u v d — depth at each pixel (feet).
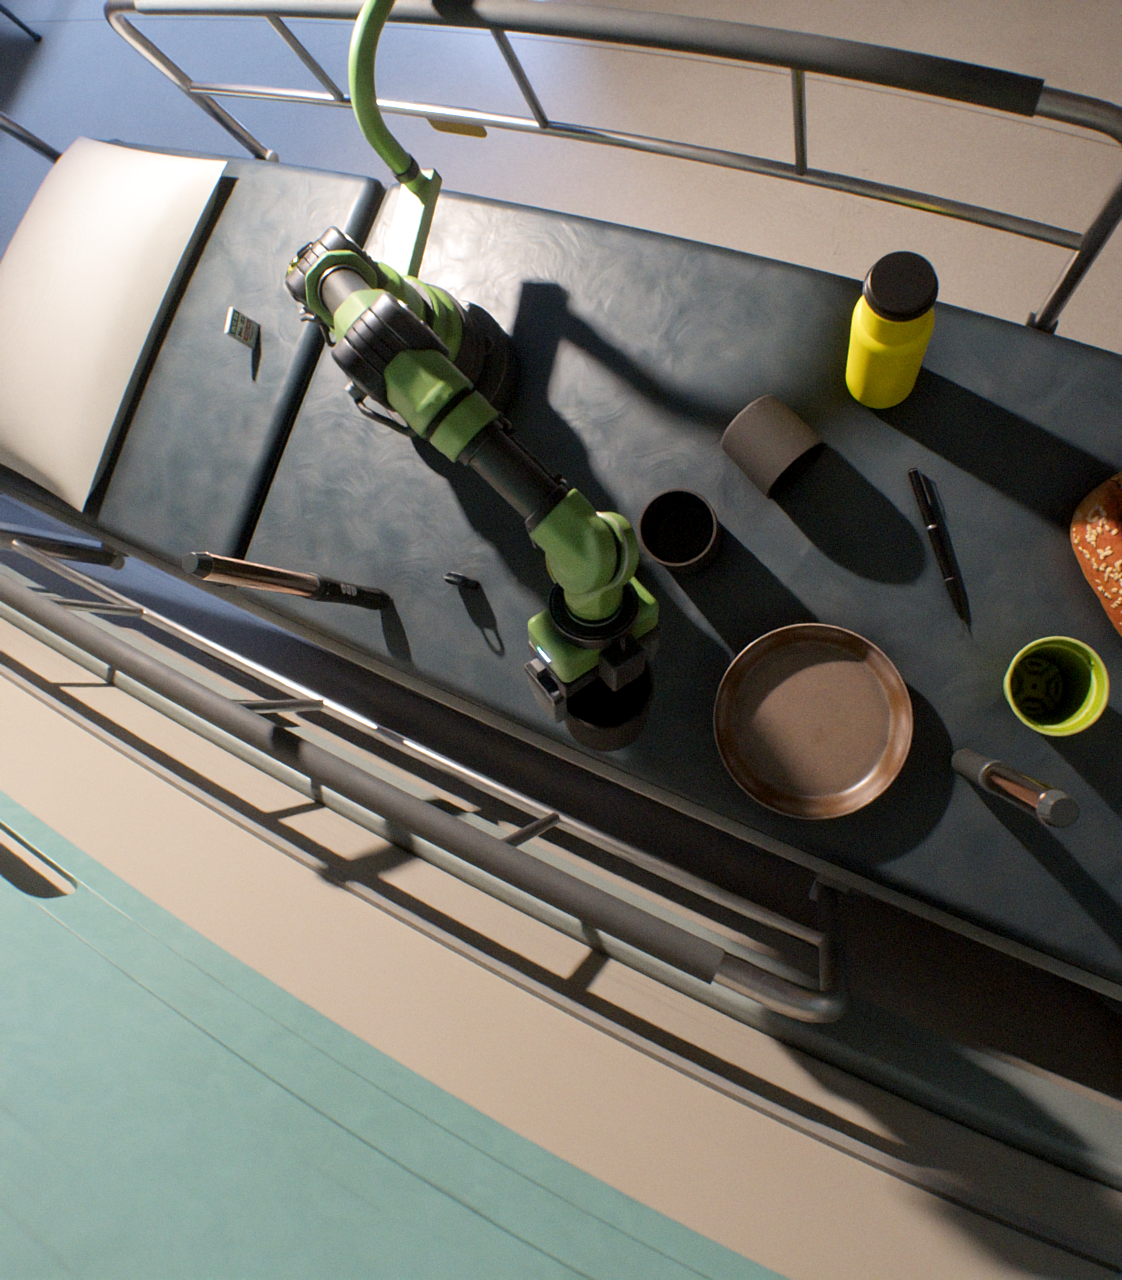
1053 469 2.626
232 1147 1.102
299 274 2.366
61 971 1.315
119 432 3.896
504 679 3.170
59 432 3.671
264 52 6.968
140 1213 0.928
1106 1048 3.350
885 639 2.758
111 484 3.884
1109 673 2.529
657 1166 1.618
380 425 3.427
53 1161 0.945
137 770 2.592
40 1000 1.224
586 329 3.176
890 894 2.956
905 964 3.627
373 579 3.380
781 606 2.874
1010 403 2.683
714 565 2.957
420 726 4.767
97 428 3.738
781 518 2.896
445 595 3.274
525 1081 1.762
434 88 6.345
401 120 6.415
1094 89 4.802
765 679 2.854
